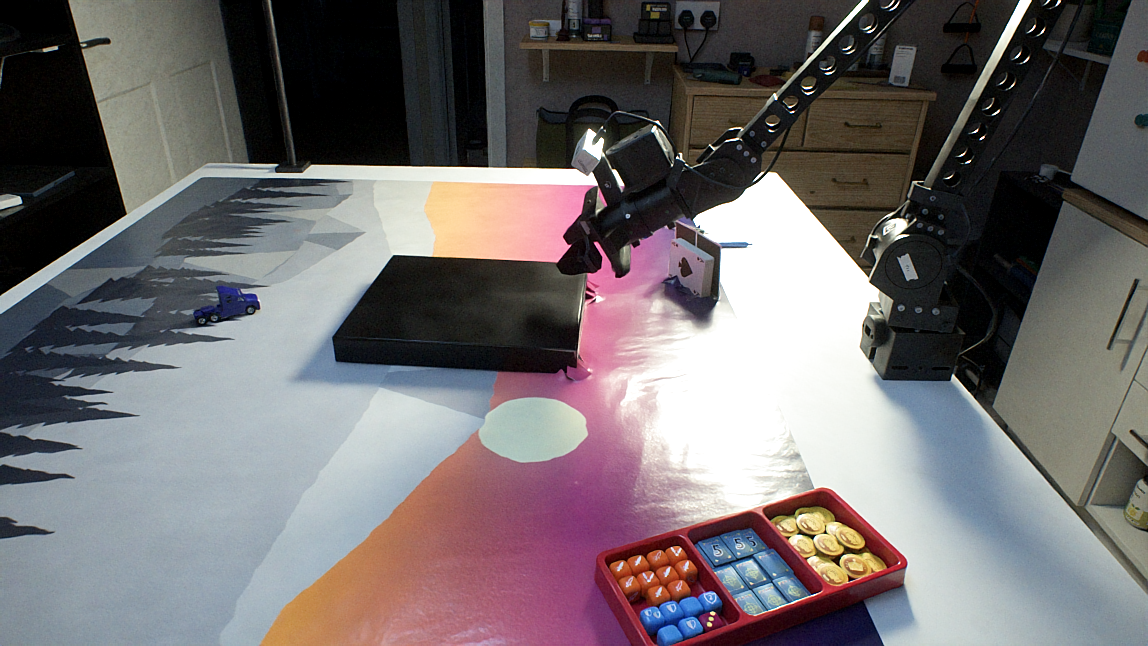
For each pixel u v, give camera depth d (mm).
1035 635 573
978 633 574
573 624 574
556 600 594
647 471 739
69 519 665
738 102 2216
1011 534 671
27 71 1671
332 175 1610
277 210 1402
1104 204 1720
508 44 2572
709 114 2235
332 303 1058
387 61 6549
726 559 625
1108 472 1693
